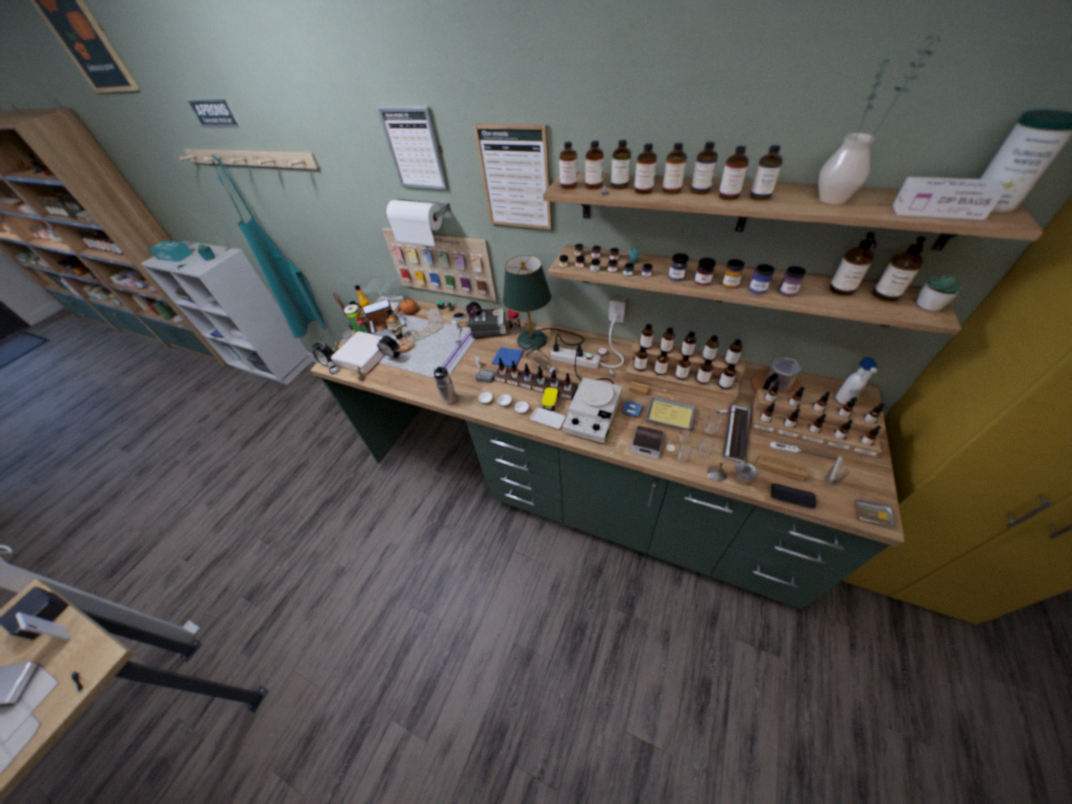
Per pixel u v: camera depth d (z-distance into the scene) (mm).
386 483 2642
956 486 1326
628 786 1580
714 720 1687
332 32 1534
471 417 1768
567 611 2024
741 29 1097
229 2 1610
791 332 1645
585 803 1560
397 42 1468
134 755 1798
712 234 1502
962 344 1350
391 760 1704
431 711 1805
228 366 3653
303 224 2370
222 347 3454
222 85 1906
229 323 3158
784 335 1666
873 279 1392
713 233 1498
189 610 2212
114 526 2626
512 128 1505
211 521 2579
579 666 1864
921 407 1491
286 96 1810
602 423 1606
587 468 1721
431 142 1678
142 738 1838
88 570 2432
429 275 2204
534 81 1383
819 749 1594
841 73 1079
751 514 1489
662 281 1511
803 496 1370
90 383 3692
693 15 1115
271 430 3064
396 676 1909
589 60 1280
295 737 1788
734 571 1839
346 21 1486
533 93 1410
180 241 3063
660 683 1790
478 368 1969
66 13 1957
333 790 1657
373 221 2133
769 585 1802
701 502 1493
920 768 1528
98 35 1974
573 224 1695
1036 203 1101
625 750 1652
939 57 991
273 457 2884
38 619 1291
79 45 2069
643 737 1674
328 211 2213
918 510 1462
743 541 1636
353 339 2136
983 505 1335
